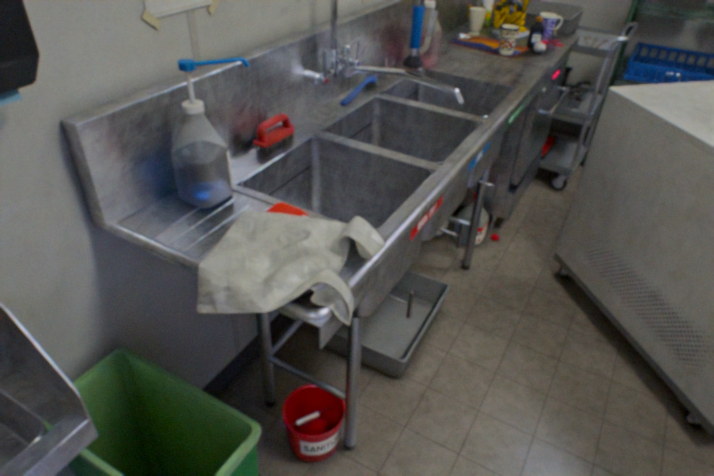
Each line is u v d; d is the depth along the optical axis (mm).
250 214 1219
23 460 772
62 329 1209
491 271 2541
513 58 2327
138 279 1369
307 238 1127
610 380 2022
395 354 2085
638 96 1928
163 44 1201
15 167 994
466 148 1567
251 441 1141
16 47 805
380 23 1973
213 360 1803
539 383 1998
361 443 1764
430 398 1923
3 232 1014
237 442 1243
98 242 1219
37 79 978
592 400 1943
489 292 2415
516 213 2976
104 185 1122
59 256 1140
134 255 1330
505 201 2686
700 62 3259
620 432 1836
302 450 1659
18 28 799
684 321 1780
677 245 1772
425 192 1348
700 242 1682
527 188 3214
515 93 1966
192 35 1266
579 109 2976
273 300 976
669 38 3278
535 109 2379
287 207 1251
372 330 2188
